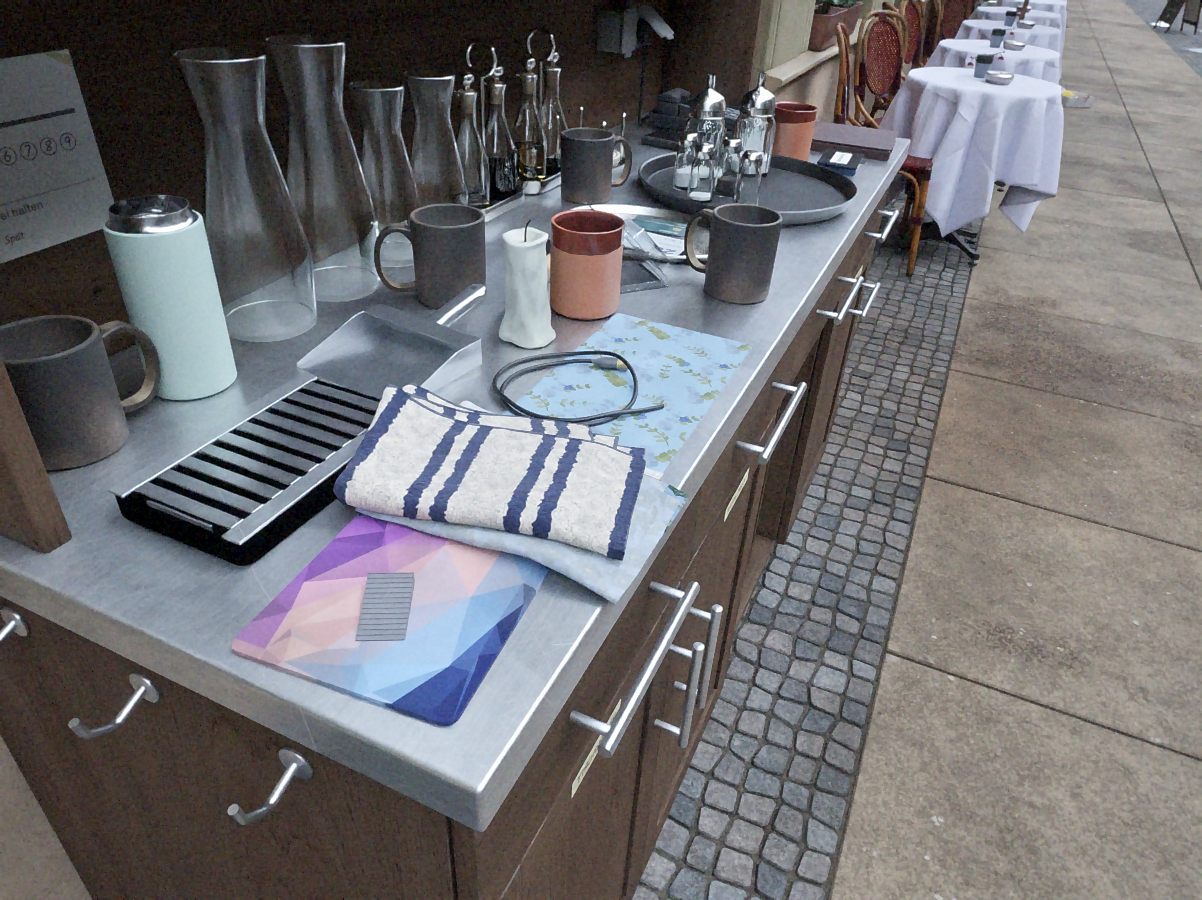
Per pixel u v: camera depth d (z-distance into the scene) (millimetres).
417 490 589
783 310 969
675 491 657
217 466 612
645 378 810
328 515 612
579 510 585
